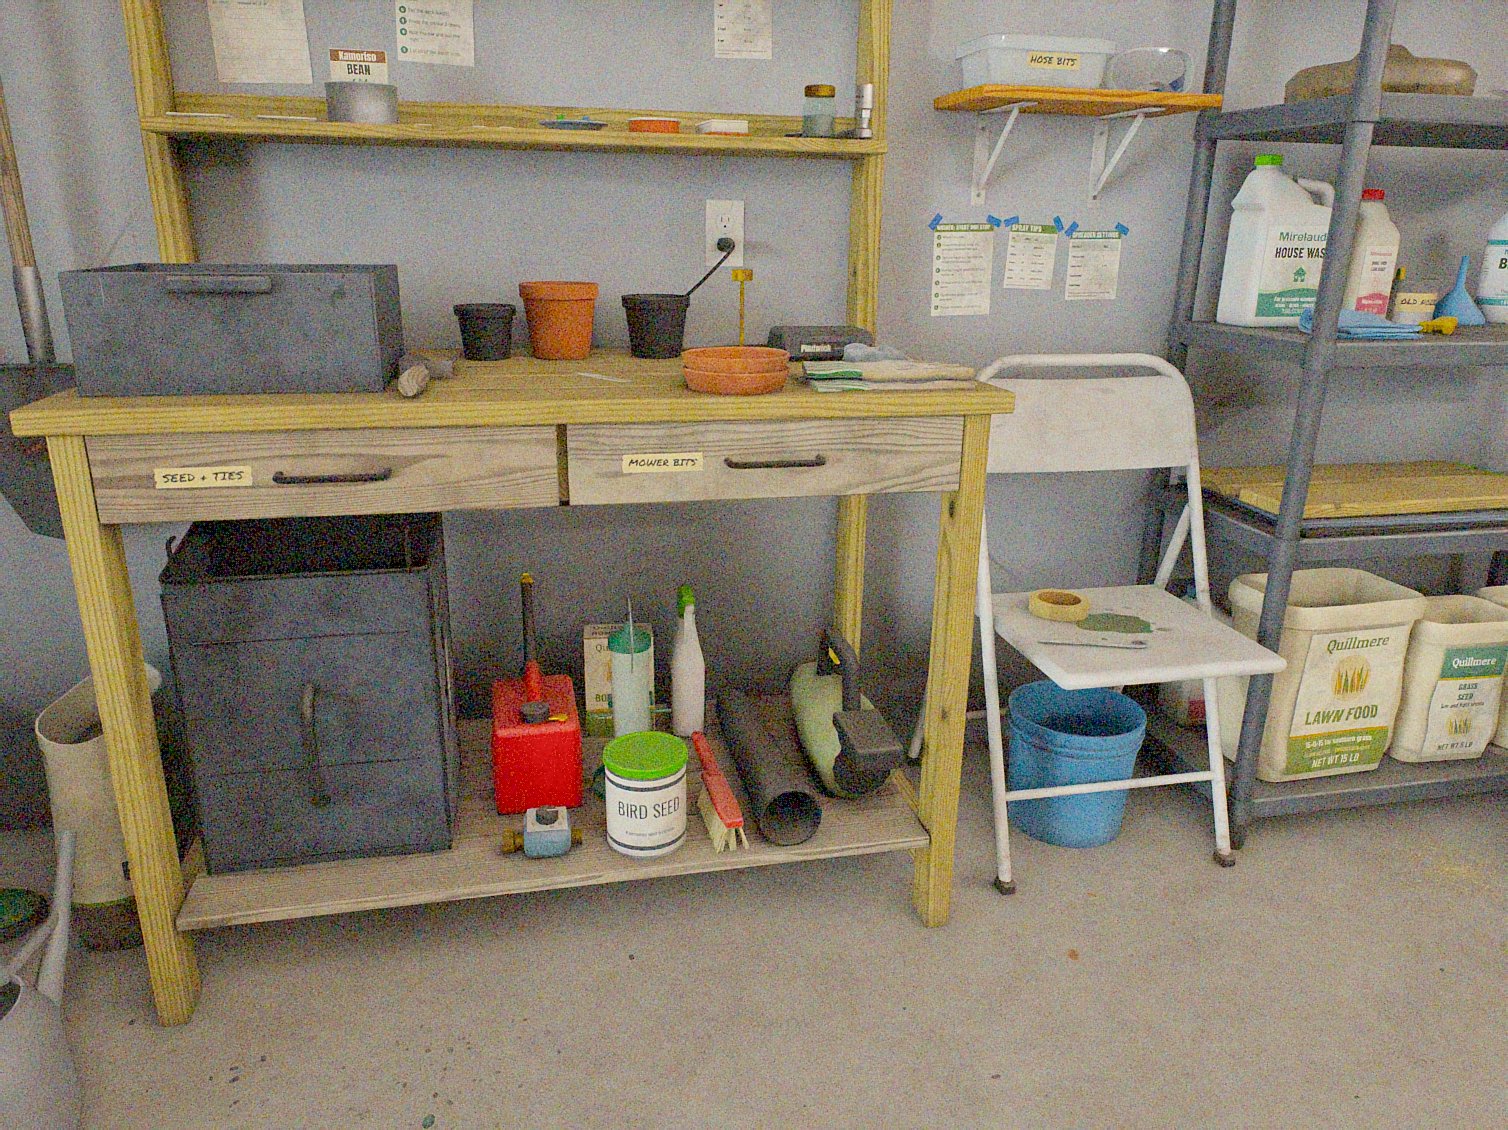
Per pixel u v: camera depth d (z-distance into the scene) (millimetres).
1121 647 1729
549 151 1801
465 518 1961
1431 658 2012
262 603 1444
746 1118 1354
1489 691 2047
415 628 1501
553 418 1337
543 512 1989
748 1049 1468
